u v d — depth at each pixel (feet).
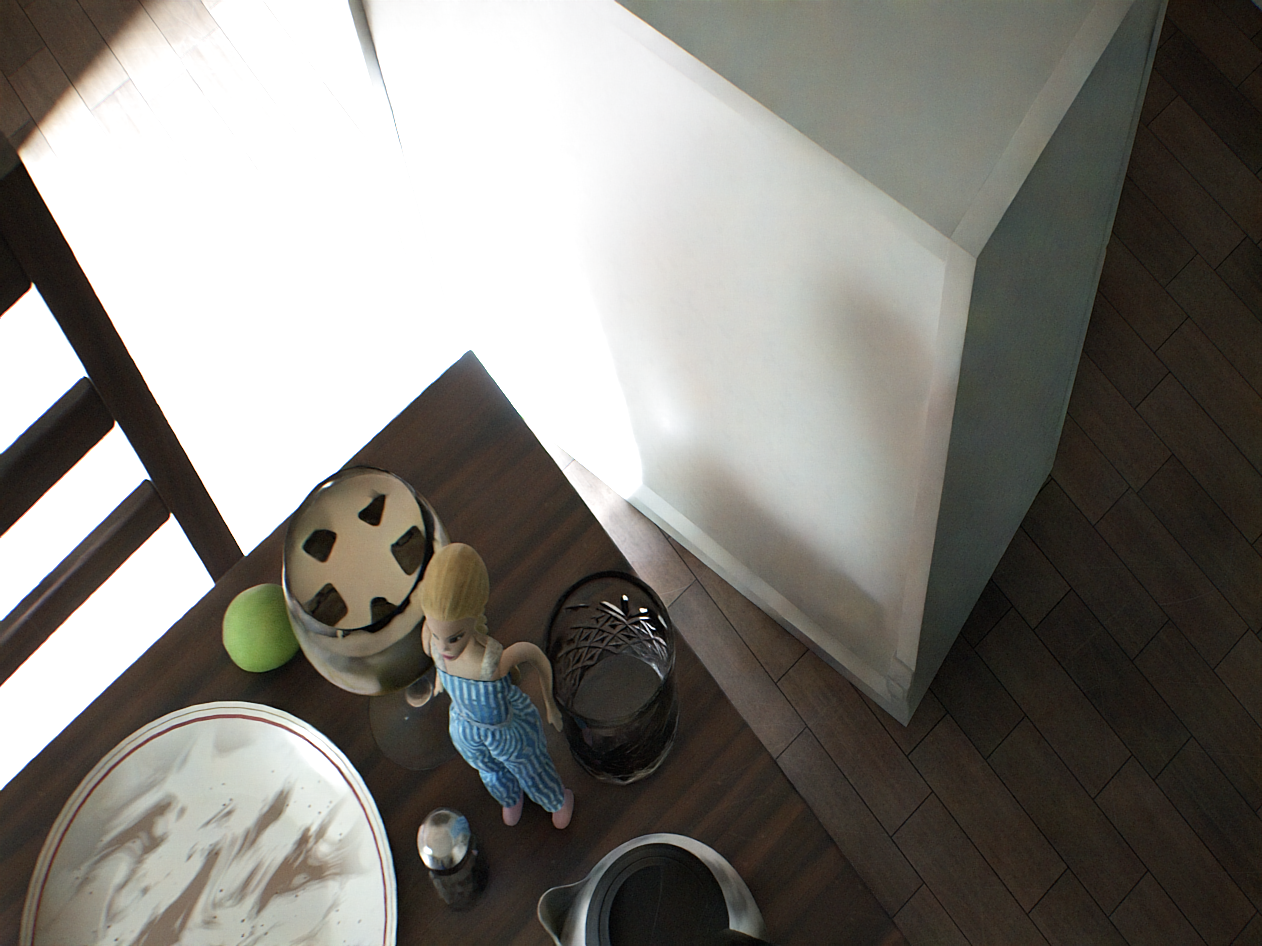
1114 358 6.729
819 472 5.372
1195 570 6.430
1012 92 4.056
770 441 5.453
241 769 3.475
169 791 3.463
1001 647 6.329
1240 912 6.001
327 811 3.439
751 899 2.890
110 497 6.538
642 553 6.453
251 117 7.122
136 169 7.041
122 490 6.547
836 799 6.139
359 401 6.670
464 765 3.514
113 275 6.869
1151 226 6.932
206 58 7.227
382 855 3.385
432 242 6.178
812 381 4.980
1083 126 4.281
